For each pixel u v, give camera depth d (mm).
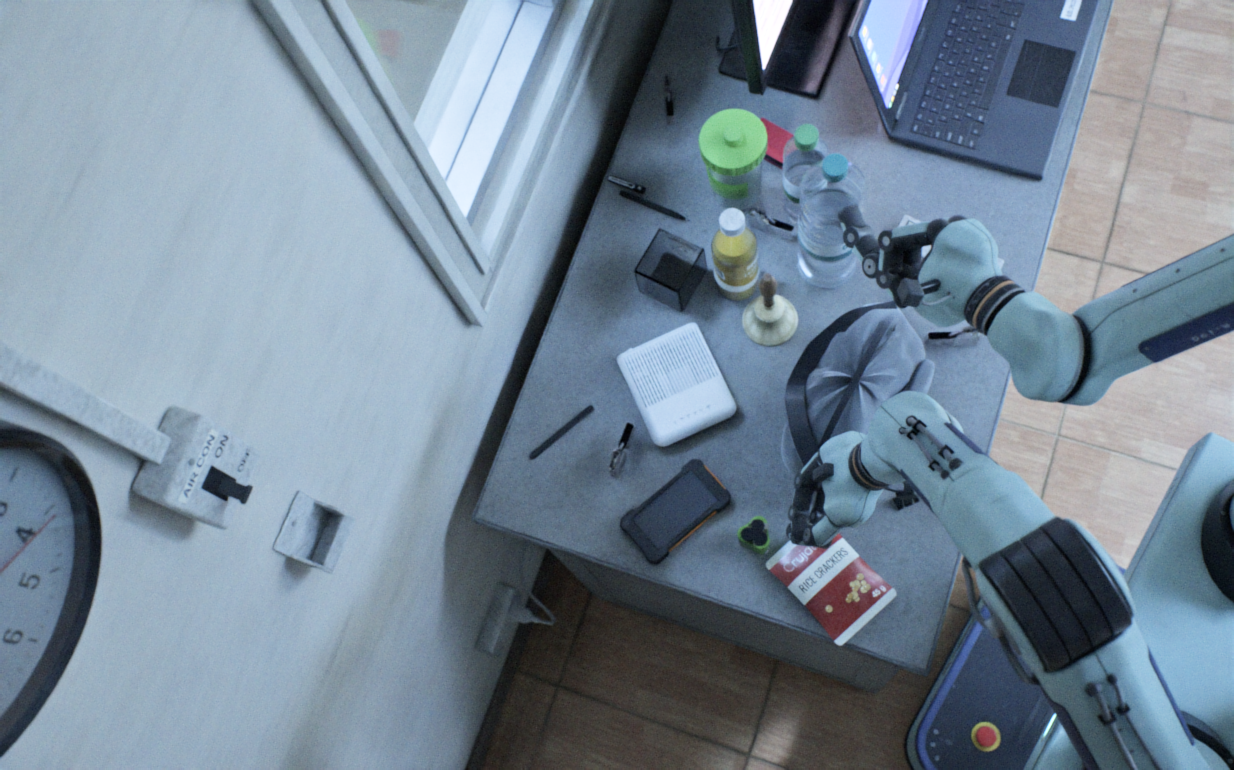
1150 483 2364
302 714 1467
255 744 1364
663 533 1682
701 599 1674
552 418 1777
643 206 1868
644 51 2052
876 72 1732
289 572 1321
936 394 1711
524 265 1776
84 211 845
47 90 780
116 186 870
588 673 2392
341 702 1578
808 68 1891
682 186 1870
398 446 1514
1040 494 2385
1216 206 2526
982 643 2061
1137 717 982
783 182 1735
